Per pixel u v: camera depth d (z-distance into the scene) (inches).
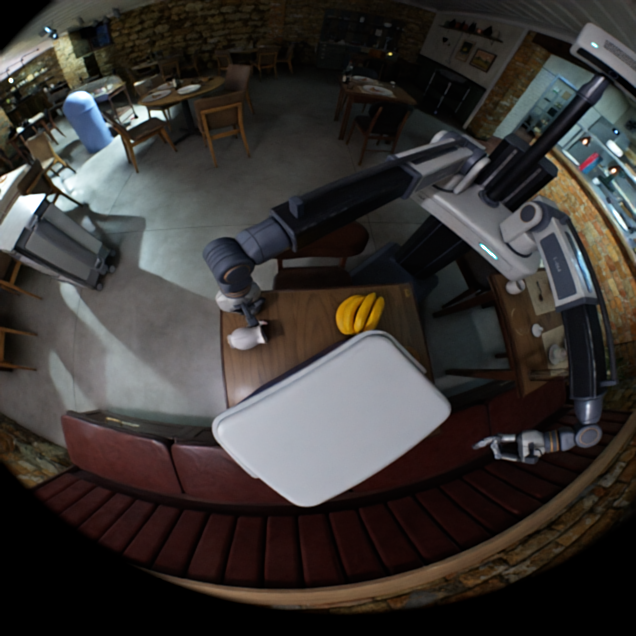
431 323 62.35
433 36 132.99
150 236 59.52
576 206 76.08
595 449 15.20
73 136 79.13
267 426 10.94
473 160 20.94
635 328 45.61
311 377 13.25
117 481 13.53
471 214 25.17
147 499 12.57
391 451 11.06
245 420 10.86
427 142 114.68
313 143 94.72
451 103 146.91
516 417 34.34
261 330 26.80
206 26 102.45
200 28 102.29
